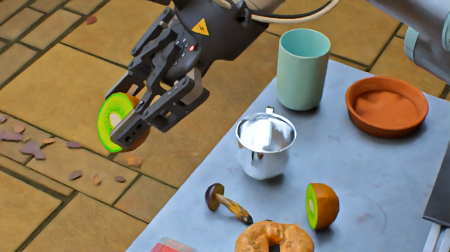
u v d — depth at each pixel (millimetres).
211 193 1025
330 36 2849
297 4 2991
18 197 2221
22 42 2769
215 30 714
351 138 1160
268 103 1210
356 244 1014
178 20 777
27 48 2733
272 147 1117
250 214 1045
